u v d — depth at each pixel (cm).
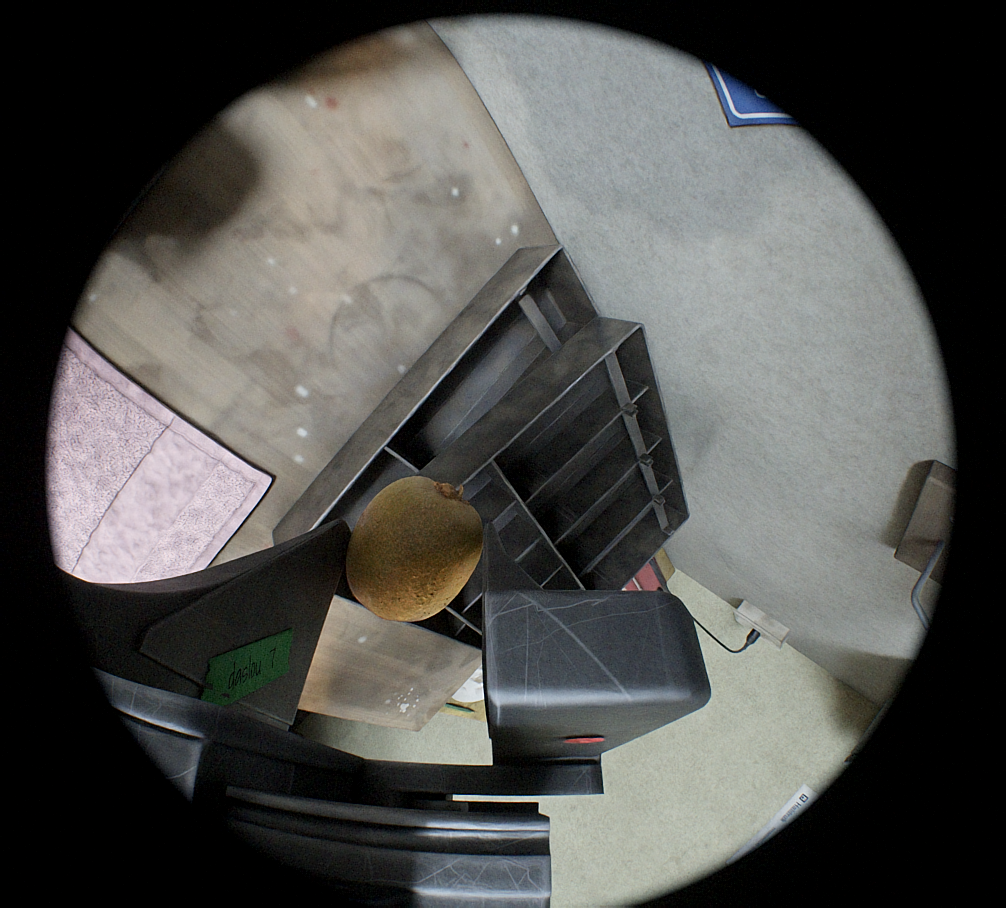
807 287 22.0
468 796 103.9
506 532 38.2
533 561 41.4
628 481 47.0
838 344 23.3
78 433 21.7
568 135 25.7
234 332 25.5
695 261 27.2
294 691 11.3
